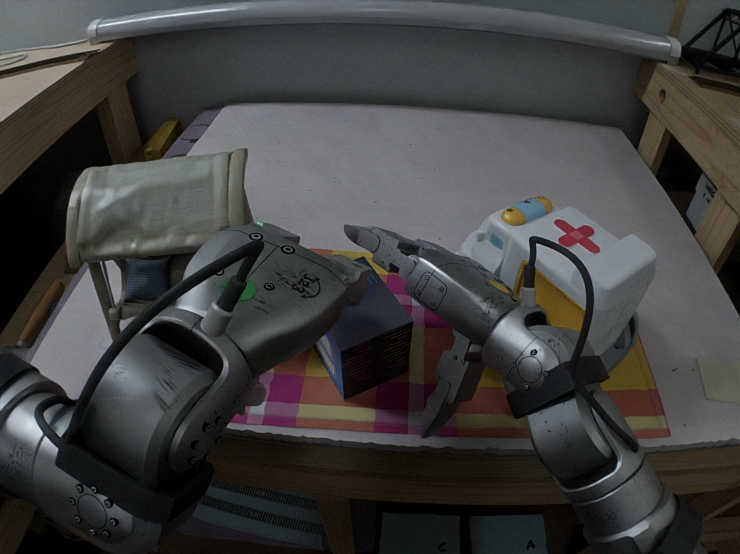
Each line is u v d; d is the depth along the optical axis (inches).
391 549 40.10
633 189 26.46
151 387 6.49
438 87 33.43
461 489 17.71
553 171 27.48
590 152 29.64
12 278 39.52
